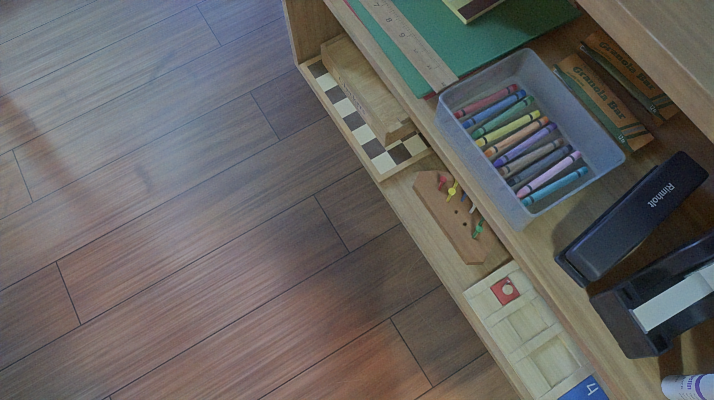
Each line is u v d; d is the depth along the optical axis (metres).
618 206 0.436
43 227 0.866
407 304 0.813
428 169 0.810
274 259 0.842
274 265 0.838
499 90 0.537
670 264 0.432
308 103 0.949
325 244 0.850
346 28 0.581
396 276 0.829
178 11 1.031
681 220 0.482
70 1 1.044
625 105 0.514
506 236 0.479
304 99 0.952
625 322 0.412
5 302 0.820
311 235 0.856
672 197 0.435
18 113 0.949
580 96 0.524
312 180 0.892
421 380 0.771
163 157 0.912
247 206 0.876
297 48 0.844
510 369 0.700
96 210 0.877
